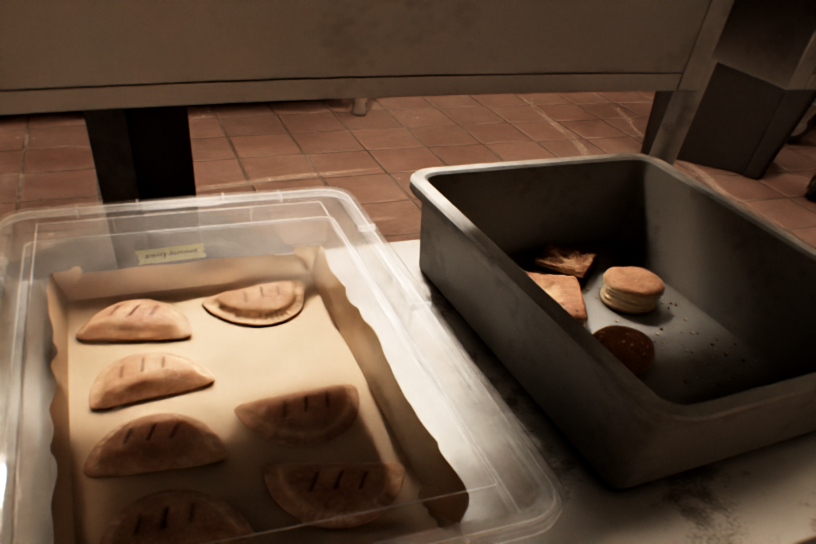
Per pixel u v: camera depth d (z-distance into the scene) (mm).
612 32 272
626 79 291
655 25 276
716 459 666
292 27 230
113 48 216
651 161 952
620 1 262
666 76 297
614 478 625
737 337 859
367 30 239
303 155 1760
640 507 626
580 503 625
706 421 520
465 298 821
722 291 874
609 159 944
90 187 1525
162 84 230
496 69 268
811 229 1647
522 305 693
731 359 821
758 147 1821
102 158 1016
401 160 1781
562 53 272
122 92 227
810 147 2165
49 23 204
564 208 972
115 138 966
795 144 2172
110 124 954
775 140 1790
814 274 754
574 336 592
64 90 220
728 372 799
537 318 672
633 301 869
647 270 905
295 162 1720
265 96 245
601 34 271
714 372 797
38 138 1734
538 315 634
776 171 1955
